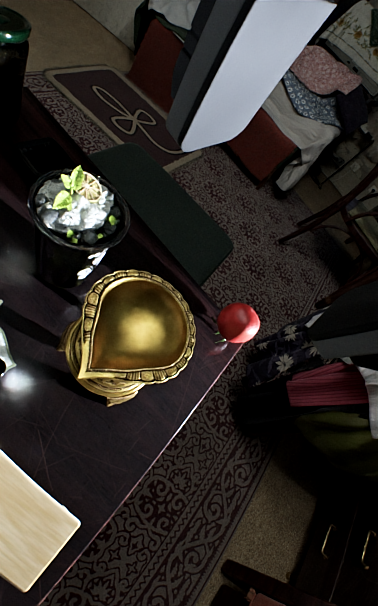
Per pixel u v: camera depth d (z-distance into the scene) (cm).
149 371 22.2
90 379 26.0
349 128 174.9
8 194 33.7
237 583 82.2
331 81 172.7
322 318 6.6
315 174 276.6
